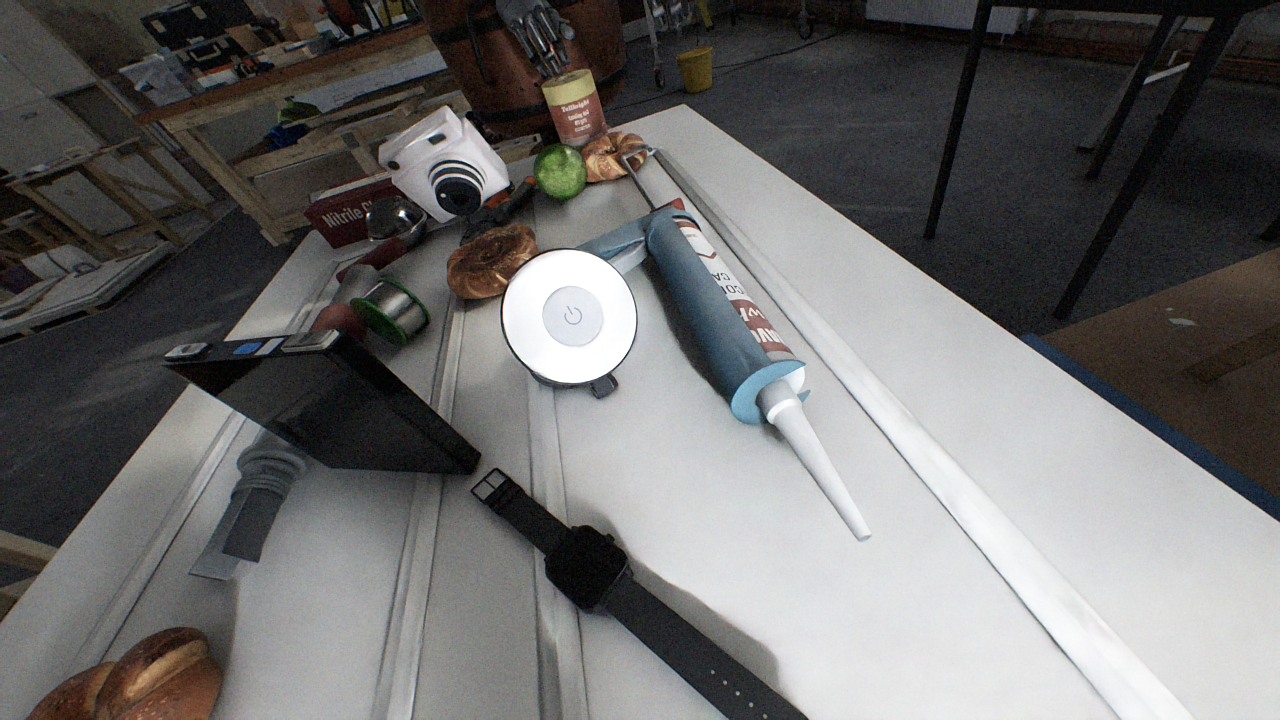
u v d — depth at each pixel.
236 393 0.271
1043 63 2.419
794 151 2.353
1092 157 1.693
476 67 0.768
